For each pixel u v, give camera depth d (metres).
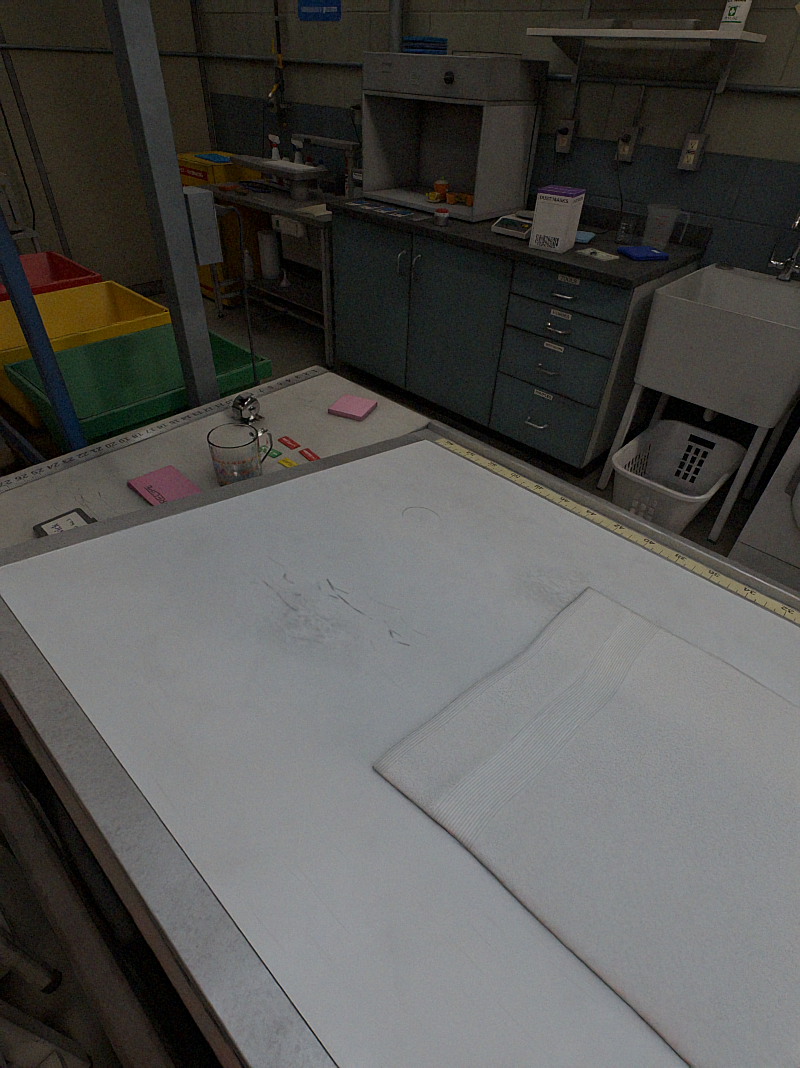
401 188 2.984
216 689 0.522
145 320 1.630
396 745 0.496
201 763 0.458
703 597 0.784
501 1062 0.331
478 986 0.360
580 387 2.311
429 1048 0.331
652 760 0.529
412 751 0.493
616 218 2.508
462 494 0.928
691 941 0.400
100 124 3.587
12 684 0.491
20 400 1.526
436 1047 0.332
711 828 0.478
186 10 3.637
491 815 0.455
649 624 0.703
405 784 0.466
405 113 2.821
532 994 0.361
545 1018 0.352
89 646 0.540
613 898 0.416
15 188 3.429
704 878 0.440
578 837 0.452
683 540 0.880
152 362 1.599
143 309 1.771
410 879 0.408
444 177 2.965
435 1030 0.338
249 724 0.496
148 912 0.372
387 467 0.968
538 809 0.467
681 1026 0.355
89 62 3.407
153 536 0.700
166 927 0.360
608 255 2.177
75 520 0.840
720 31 1.805
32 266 2.077
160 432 1.073
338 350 3.253
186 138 3.982
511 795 0.474
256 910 0.376
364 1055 0.324
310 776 0.464
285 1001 0.338
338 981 0.351
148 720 0.483
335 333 3.205
